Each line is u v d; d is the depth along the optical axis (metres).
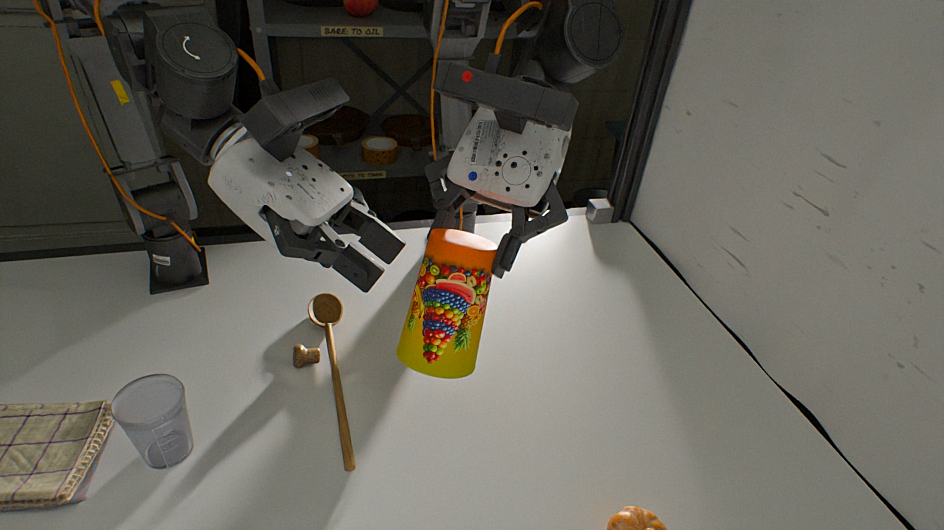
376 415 0.677
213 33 0.444
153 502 0.568
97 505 0.561
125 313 0.784
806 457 0.676
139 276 0.851
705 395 0.745
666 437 0.684
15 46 1.492
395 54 1.970
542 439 0.667
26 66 1.525
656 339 0.827
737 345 0.830
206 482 0.590
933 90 0.543
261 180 0.468
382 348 0.768
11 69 1.522
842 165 0.651
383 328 0.800
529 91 0.458
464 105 0.849
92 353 0.721
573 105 0.458
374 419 0.672
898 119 0.579
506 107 0.465
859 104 0.623
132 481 0.584
